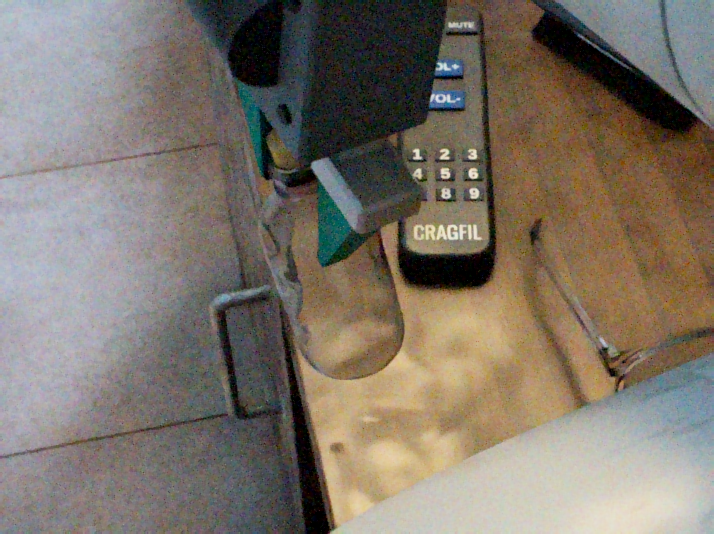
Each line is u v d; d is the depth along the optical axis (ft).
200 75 5.117
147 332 4.524
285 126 1.462
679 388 0.720
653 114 2.674
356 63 1.395
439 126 2.560
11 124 4.956
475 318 2.410
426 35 1.419
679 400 0.707
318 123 1.432
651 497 0.653
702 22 0.645
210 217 4.779
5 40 5.166
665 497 0.652
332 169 1.502
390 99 1.464
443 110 2.581
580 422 0.715
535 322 2.411
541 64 2.730
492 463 0.699
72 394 4.391
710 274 2.481
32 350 4.469
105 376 4.431
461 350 2.374
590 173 2.590
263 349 3.699
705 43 0.650
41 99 5.023
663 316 2.429
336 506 2.210
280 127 1.474
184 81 5.098
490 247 2.425
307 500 3.161
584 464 0.675
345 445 2.268
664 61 0.700
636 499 0.652
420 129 2.554
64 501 4.196
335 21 1.335
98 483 4.233
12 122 4.961
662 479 0.660
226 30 1.371
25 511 4.174
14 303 4.560
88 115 4.993
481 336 2.391
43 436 4.309
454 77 2.621
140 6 5.287
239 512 4.203
